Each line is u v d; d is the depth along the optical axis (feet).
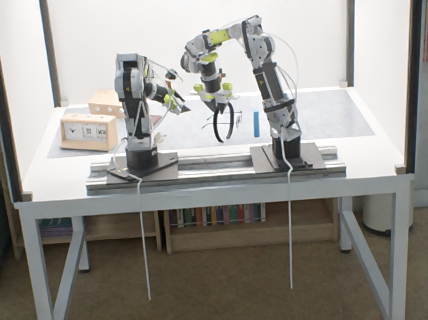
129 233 12.483
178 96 9.170
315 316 10.680
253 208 12.514
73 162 9.225
